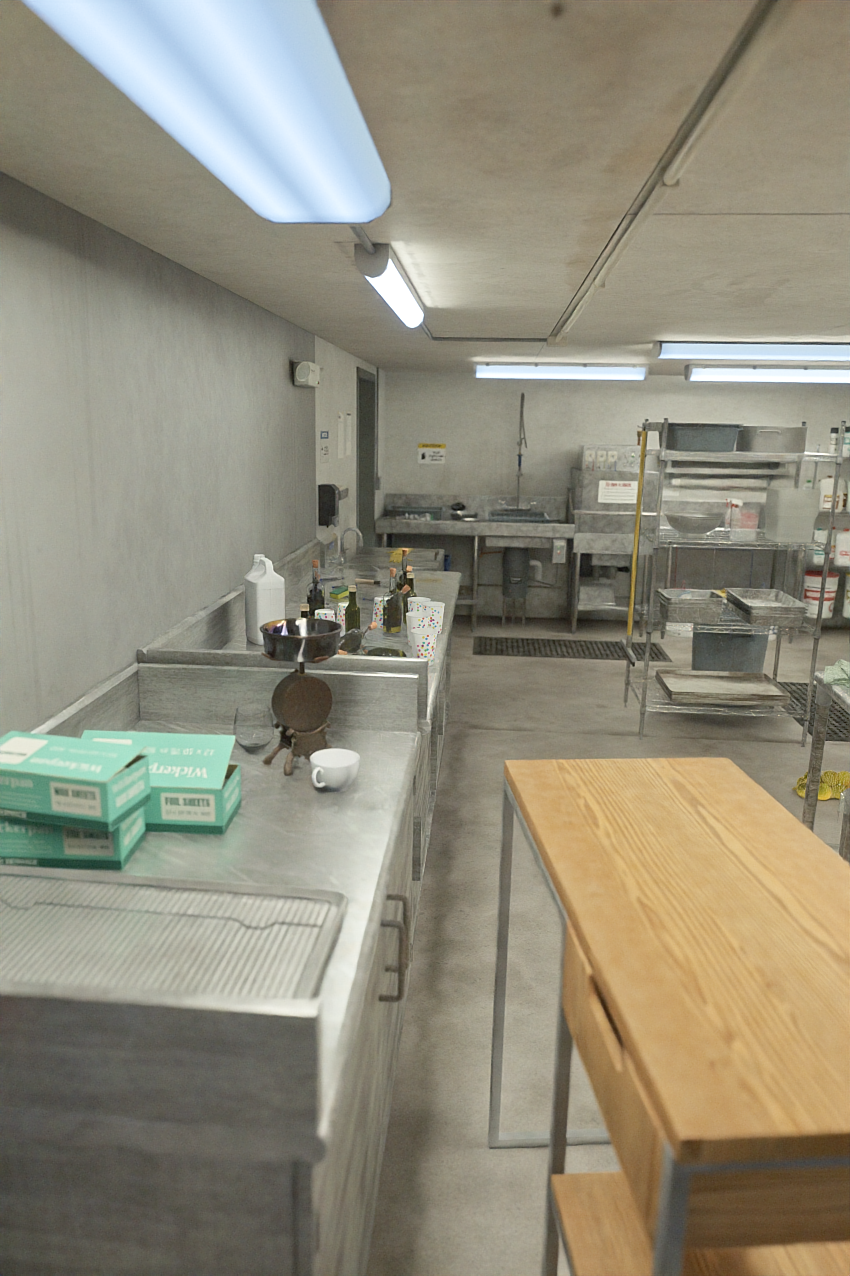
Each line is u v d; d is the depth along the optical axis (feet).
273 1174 3.372
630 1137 3.431
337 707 7.609
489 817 12.835
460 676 20.060
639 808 5.498
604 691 19.110
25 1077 3.343
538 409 25.112
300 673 6.699
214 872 5.185
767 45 3.268
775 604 16.790
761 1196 3.181
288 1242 3.439
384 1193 6.519
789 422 24.625
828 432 24.598
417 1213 6.358
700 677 17.353
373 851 5.475
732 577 25.718
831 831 12.582
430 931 9.911
